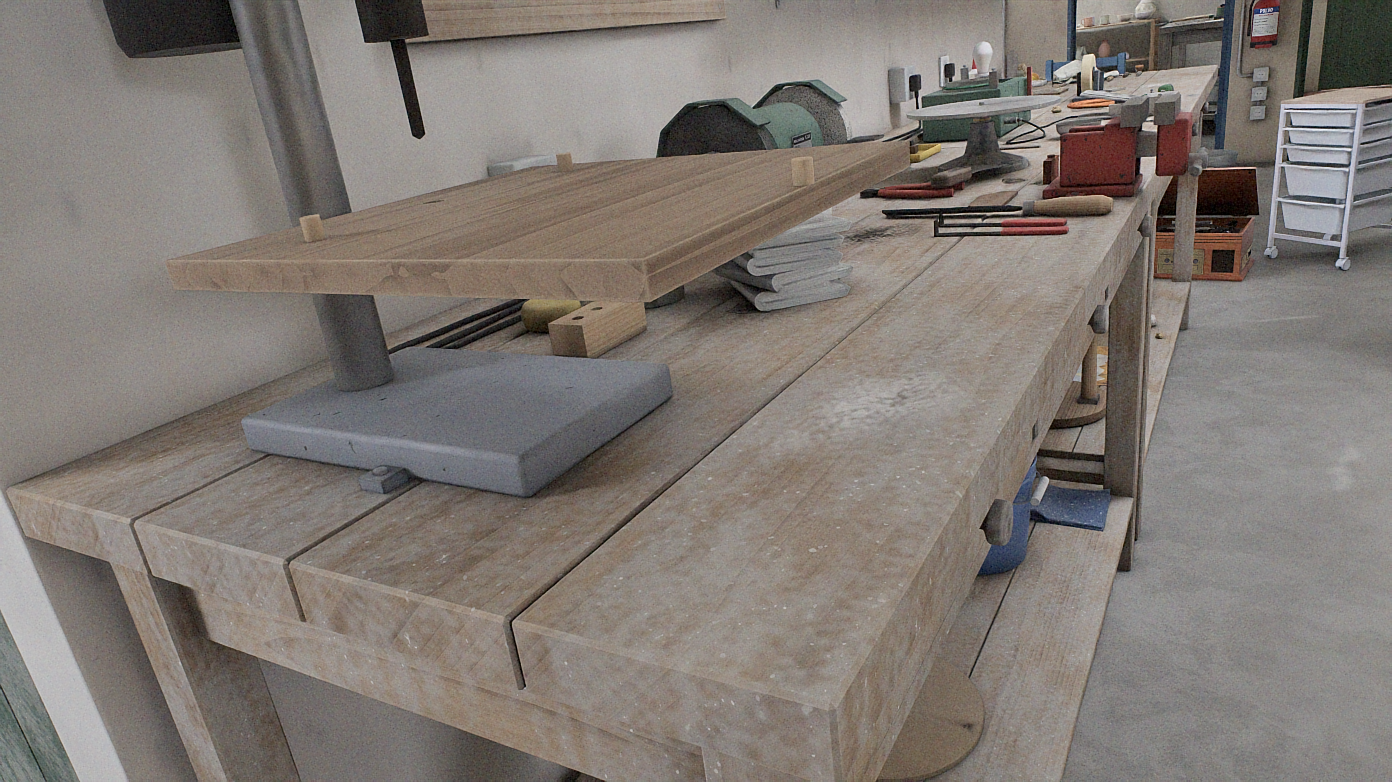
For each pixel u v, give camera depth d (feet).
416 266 1.413
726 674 1.281
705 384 2.415
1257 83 19.687
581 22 4.107
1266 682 5.249
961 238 3.674
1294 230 14.436
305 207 2.250
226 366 2.848
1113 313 5.847
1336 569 6.154
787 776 1.450
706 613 1.427
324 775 3.283
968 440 1.893
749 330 2.826
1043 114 7.516
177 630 2.454
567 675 1.451
